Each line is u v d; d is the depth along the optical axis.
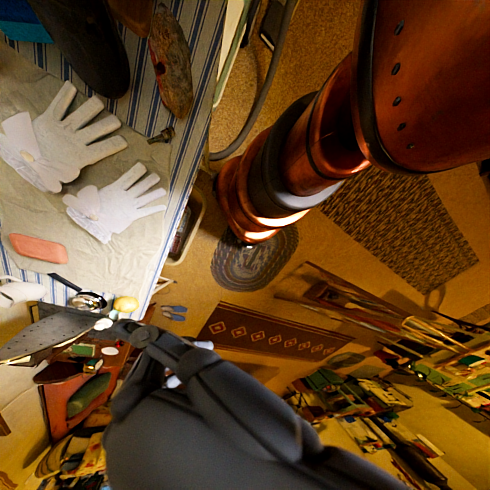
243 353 2.103
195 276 1.253
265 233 0.889
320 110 0.280
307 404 2.875
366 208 1.095
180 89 0.213
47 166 0.252
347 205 1.064
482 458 2.357
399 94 0.151
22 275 0.374
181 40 0.186
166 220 0.342
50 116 0.227
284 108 0.744
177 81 0.207
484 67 0.115
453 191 1.109
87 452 1.327
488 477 2.266
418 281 1.664
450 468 2.496
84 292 0.419
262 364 2.383
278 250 1.207
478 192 1.139
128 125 0.250
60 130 0.236
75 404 1.036
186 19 0.201
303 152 0.342
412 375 3.314
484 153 0.170
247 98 0.709
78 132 0.240
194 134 0.266
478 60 0.114
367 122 0.184
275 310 1.645
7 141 0.230
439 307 2.057
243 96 0.703
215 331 1.720
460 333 1.779
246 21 0.554
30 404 0.896
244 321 1.682
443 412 2.807
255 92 0.701
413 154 0.189
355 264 1.403
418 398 3.115
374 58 0.150
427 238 1.329
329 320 1.896
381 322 0.837
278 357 2.305
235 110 0.726
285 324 1.818
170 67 0.197
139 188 0.294
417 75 0.136
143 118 0.248
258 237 0.898
